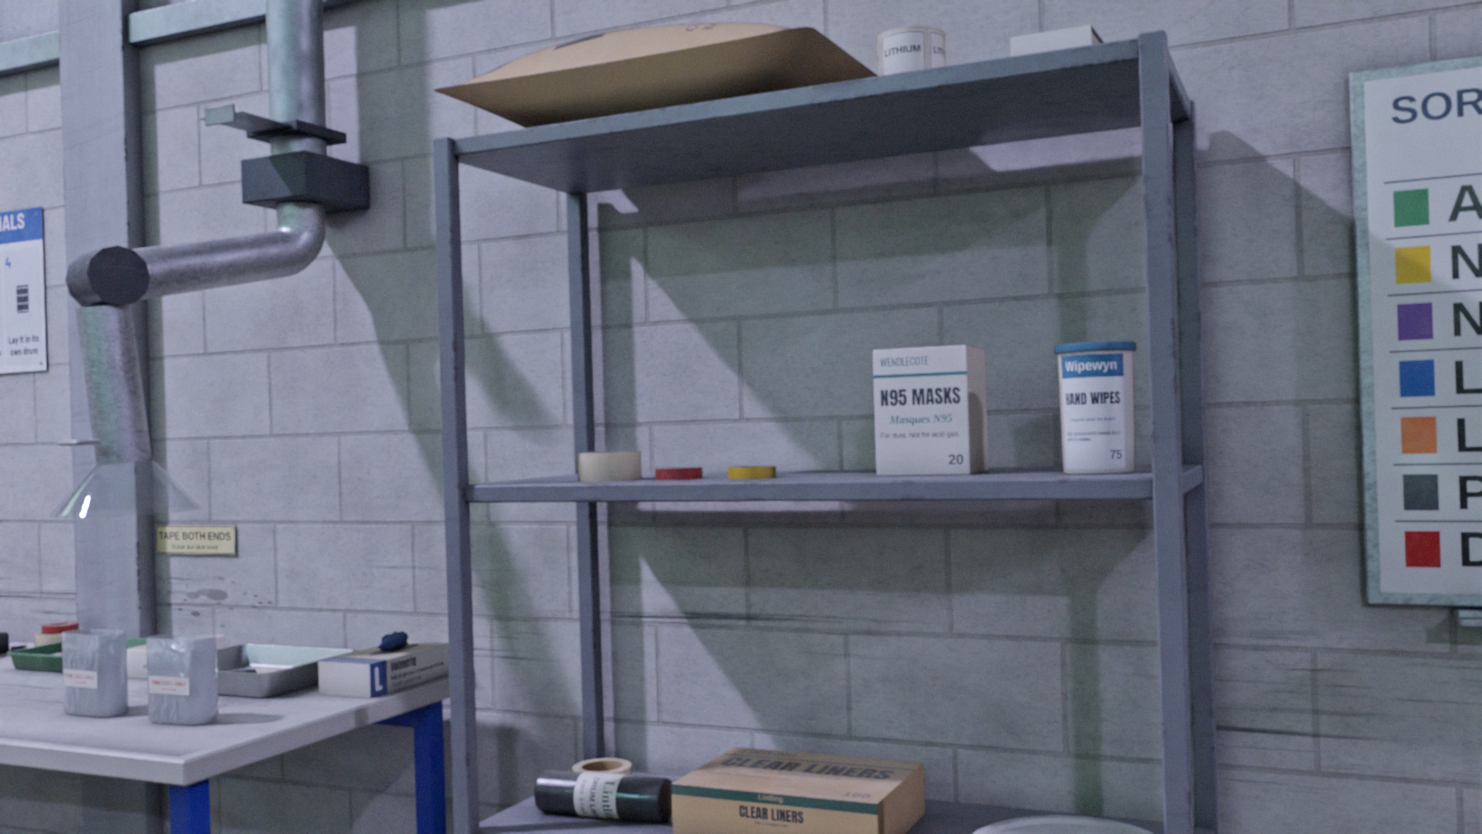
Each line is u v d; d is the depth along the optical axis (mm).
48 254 3257
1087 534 2199
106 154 3097
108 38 3091
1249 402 2090
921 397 1987
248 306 2981
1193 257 2072
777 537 2437
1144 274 2156
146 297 2510
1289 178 2062
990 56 2260
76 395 3148
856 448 2370
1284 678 2073
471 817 2163
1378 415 1990
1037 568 2235
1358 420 2025
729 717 2482
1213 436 2114
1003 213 2253
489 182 2700
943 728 2307
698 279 2500
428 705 2591
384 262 2816
